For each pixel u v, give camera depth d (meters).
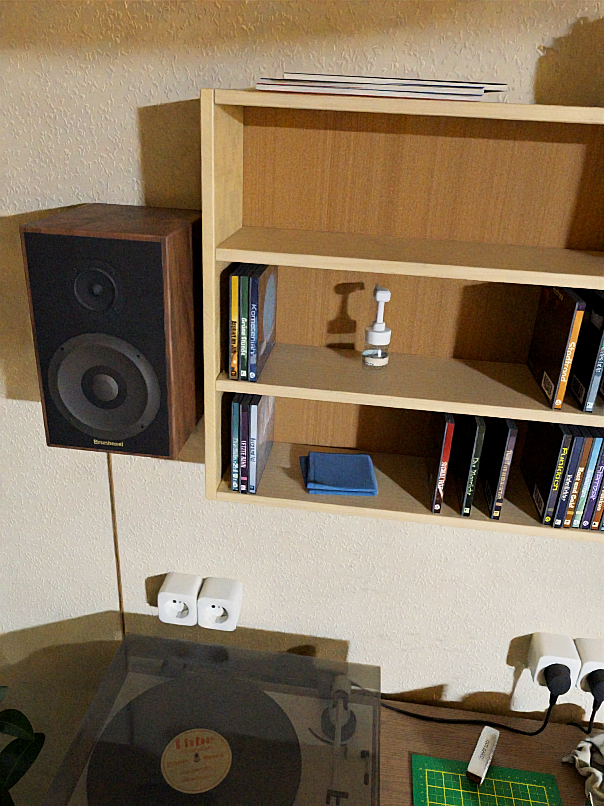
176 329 0.685
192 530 1.037
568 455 0.743
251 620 1.098
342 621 1.074
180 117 0.787
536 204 0.772
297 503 0.807
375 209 0.797
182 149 0.802
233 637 1.119
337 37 0.732
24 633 1.179
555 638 1.021
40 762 1.323
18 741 1.163
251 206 0.815
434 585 1.021
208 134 0.644
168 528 1.041
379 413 0.908
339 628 1.081
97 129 0.805
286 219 0.816
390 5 0.713
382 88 0.596
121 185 0.829
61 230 0.639
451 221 0.792
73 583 1.115
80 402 0.713
